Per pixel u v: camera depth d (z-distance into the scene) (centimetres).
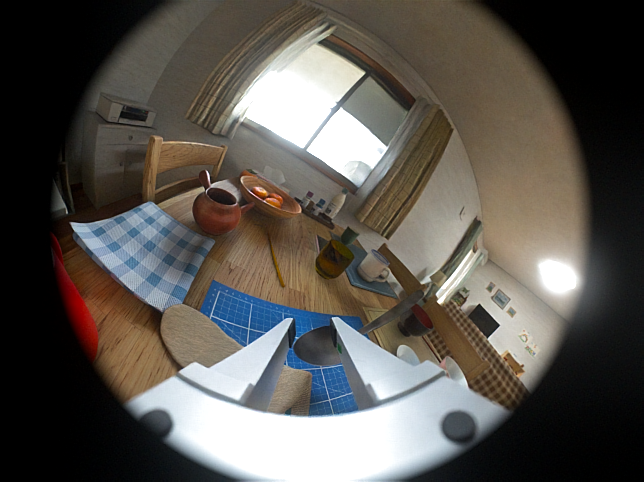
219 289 14.5
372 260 43.8
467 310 213.4
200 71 39.0
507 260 128.7
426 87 68.4
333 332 8.8
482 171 96.1
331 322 10.4
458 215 133.1
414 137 76.5
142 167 48.0
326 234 65.6
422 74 60.6
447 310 78.9
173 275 10.2
